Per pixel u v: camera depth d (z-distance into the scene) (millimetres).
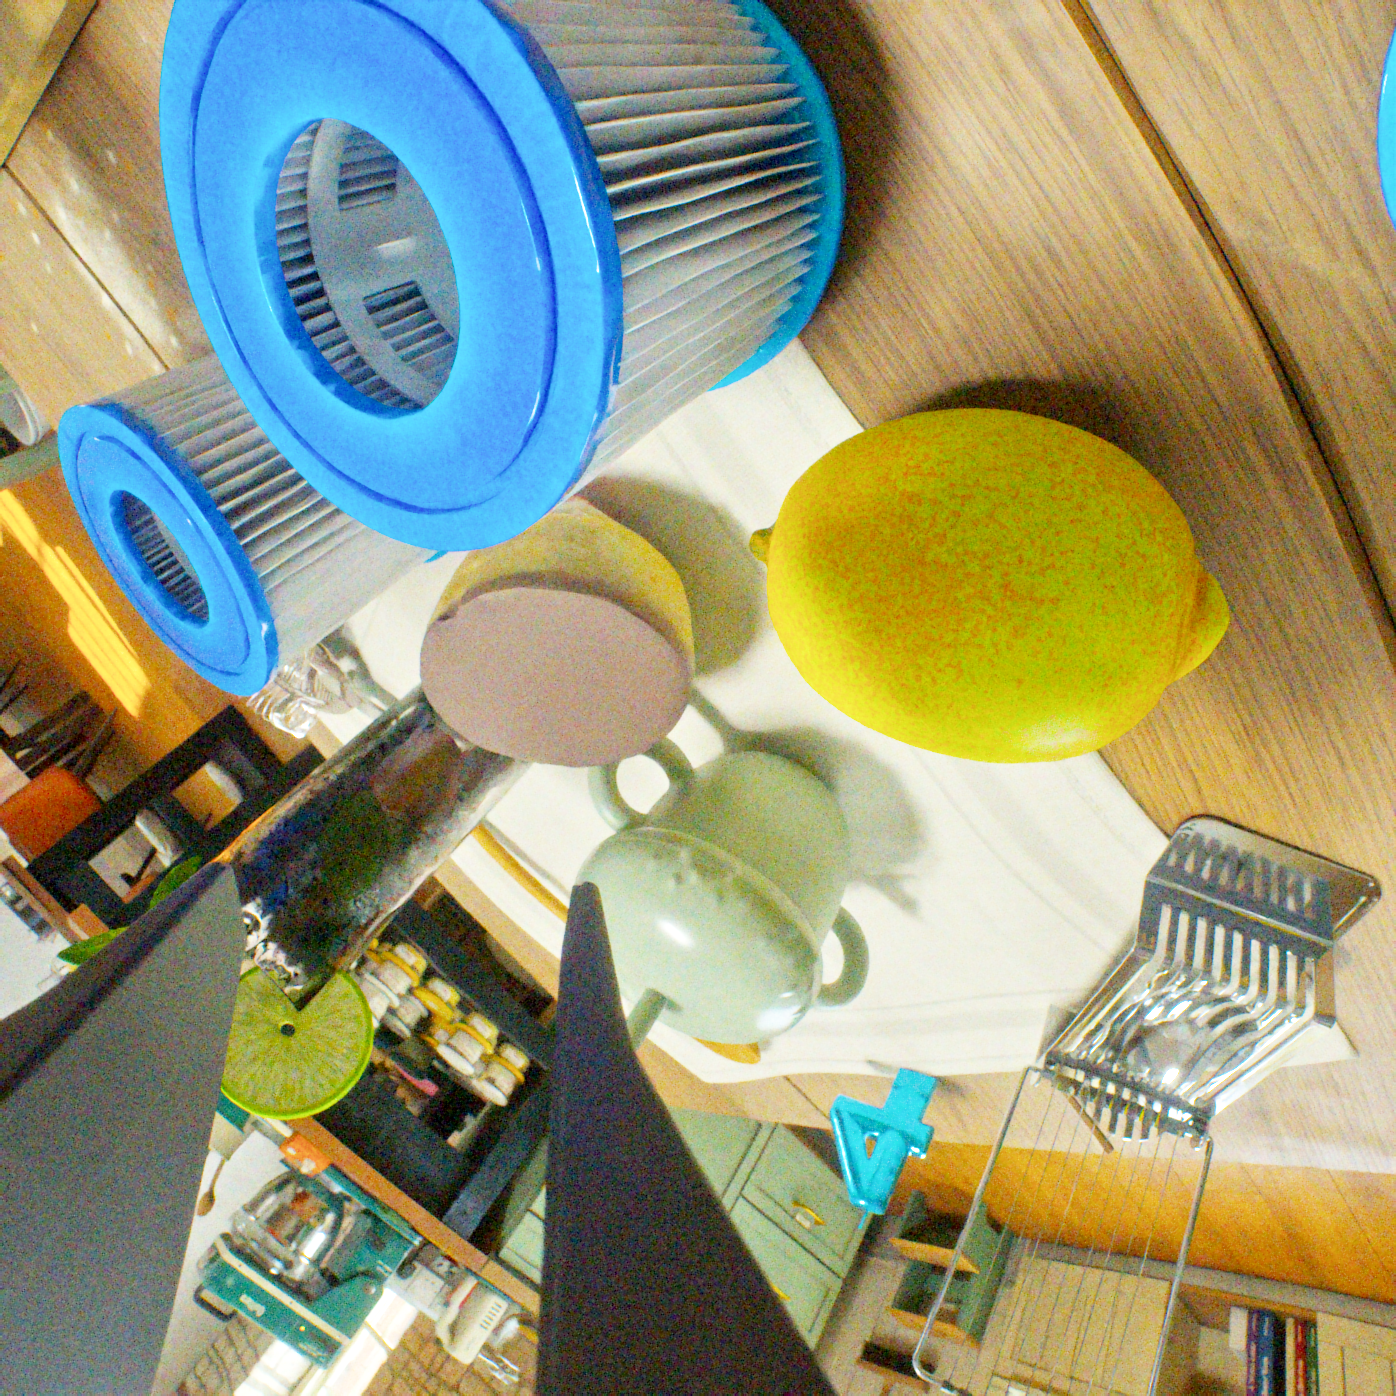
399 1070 3199
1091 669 142
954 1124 409
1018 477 142
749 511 239
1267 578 176
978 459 145
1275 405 154
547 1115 1929
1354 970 225
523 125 98
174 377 222
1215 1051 239
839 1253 2369
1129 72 133
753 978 226
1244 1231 1771
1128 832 237
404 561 281
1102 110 139
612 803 261
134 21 235
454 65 99
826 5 150
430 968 1918
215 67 114
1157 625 142
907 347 188
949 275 173
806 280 183
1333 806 199
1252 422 159
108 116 268
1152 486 149
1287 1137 287
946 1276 241
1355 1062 247
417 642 373
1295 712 191
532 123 97
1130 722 154
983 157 155
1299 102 123
